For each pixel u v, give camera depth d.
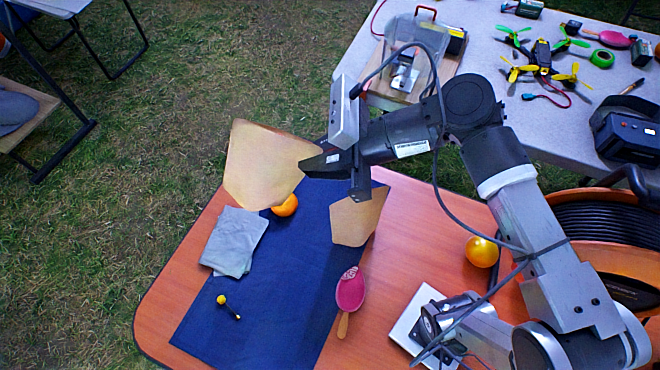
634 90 1.049
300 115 1.979
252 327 0.738
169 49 2.252
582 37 1.164
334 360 0.708
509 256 0.808
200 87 2.090
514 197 0.356
